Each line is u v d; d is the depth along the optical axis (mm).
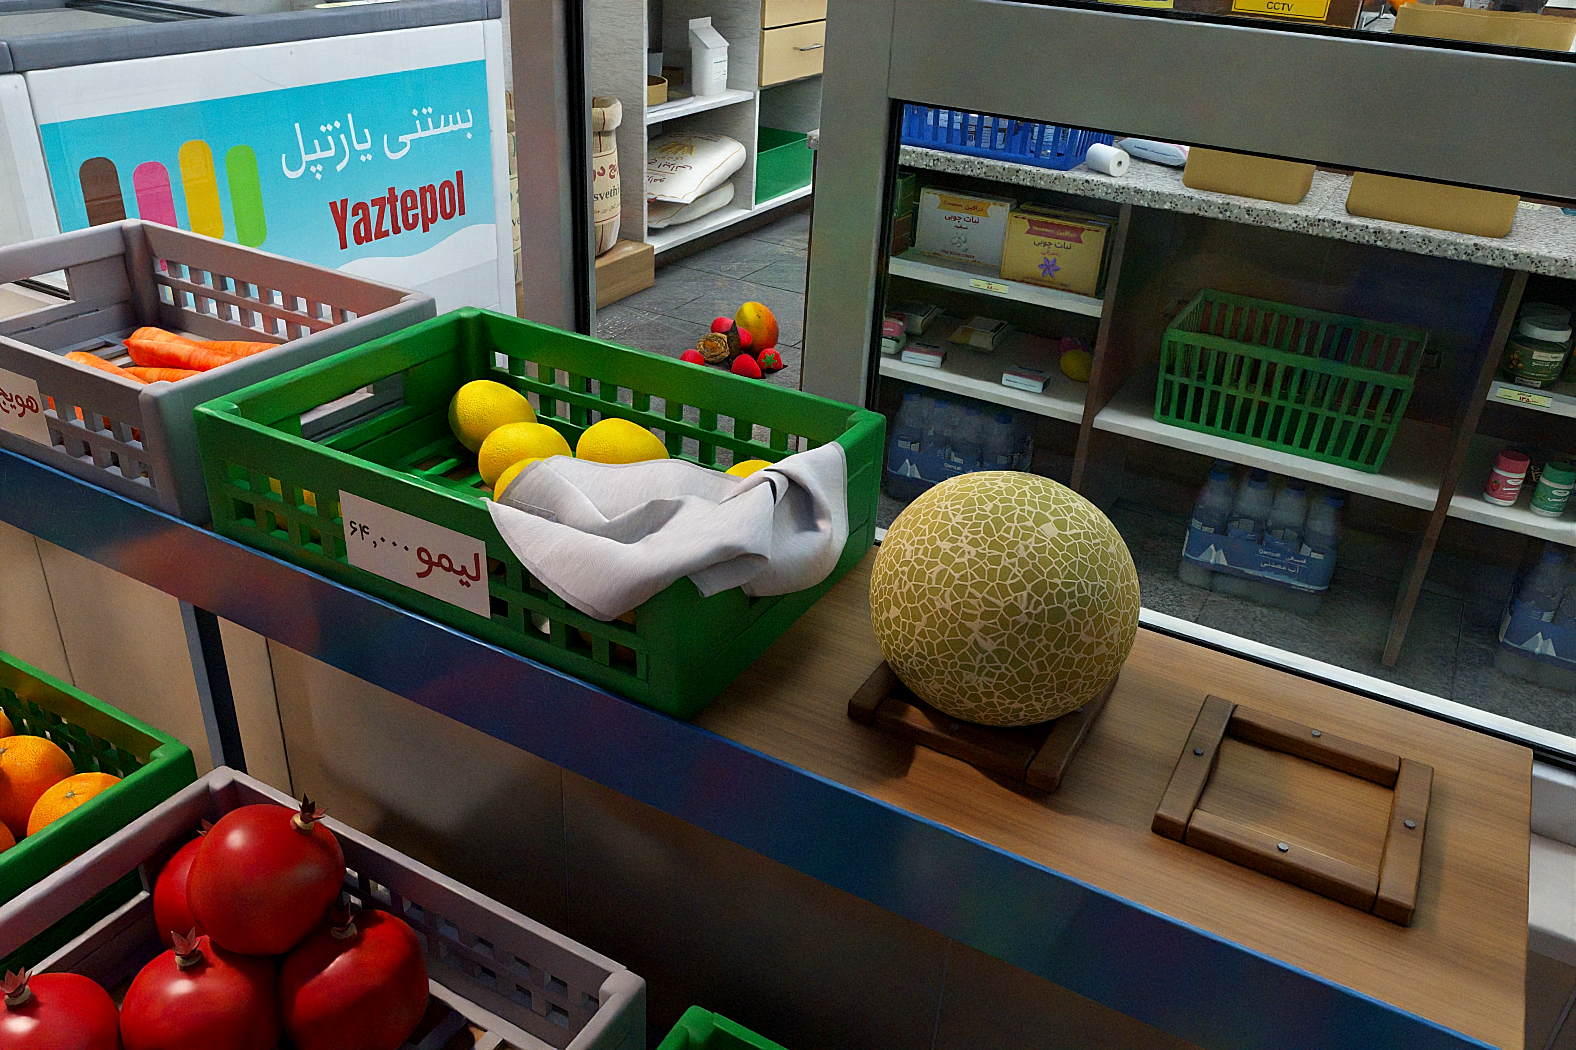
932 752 666
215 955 740
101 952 810
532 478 790
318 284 1021
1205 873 596
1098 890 561
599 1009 724
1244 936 562
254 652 1377
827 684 715
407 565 719
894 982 1082
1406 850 600
